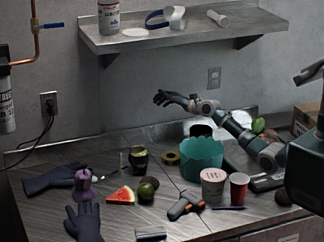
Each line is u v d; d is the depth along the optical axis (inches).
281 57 104.70
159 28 82.32
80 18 84.40
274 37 101.86
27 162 90.10
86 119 93.29
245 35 87.04
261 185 85.00
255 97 106.54
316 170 59.88
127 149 96.41
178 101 85.81
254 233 80.89
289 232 84.13
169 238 75.37
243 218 79.70
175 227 77.52
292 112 112.45
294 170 62.03
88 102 91.97
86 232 74.26
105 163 92.15
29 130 89.82
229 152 92.49
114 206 81.57
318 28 105.23
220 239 79.30
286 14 100.61
